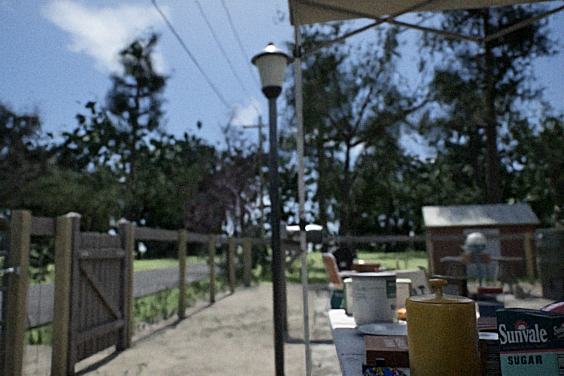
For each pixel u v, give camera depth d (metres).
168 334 6.173
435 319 0.917
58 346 4.077
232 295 11.089
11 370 3.473
